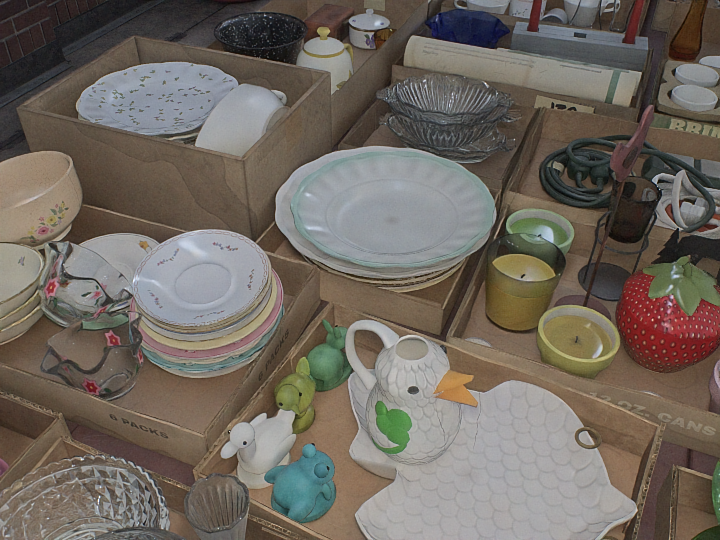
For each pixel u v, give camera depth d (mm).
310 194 938
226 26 1258
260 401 702
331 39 1166
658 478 700
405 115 1248
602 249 797
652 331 741
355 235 903
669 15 1538
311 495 642
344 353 776
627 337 774
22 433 721
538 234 912
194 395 765
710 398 772
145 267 781
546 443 702
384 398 650
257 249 797
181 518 655
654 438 666
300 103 949
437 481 677
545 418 717
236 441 630
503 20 1451
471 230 875
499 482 672
